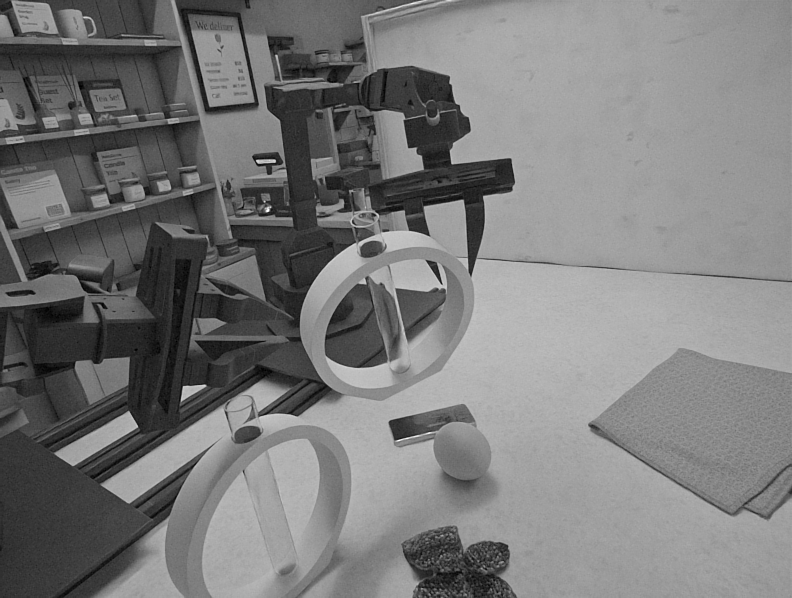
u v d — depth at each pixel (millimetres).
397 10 1204
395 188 546
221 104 2431
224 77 2429
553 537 501
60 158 1846
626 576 452
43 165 1689
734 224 1005
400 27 1245
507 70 1139
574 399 714
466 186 514
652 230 1087
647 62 983
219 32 2379
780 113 901
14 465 668
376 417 734
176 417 370
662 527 495
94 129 1751
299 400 759
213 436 739
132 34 1854
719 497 515
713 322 869
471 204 506
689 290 1004
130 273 2113
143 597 494
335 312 957
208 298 352
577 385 745
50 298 296
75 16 1701
